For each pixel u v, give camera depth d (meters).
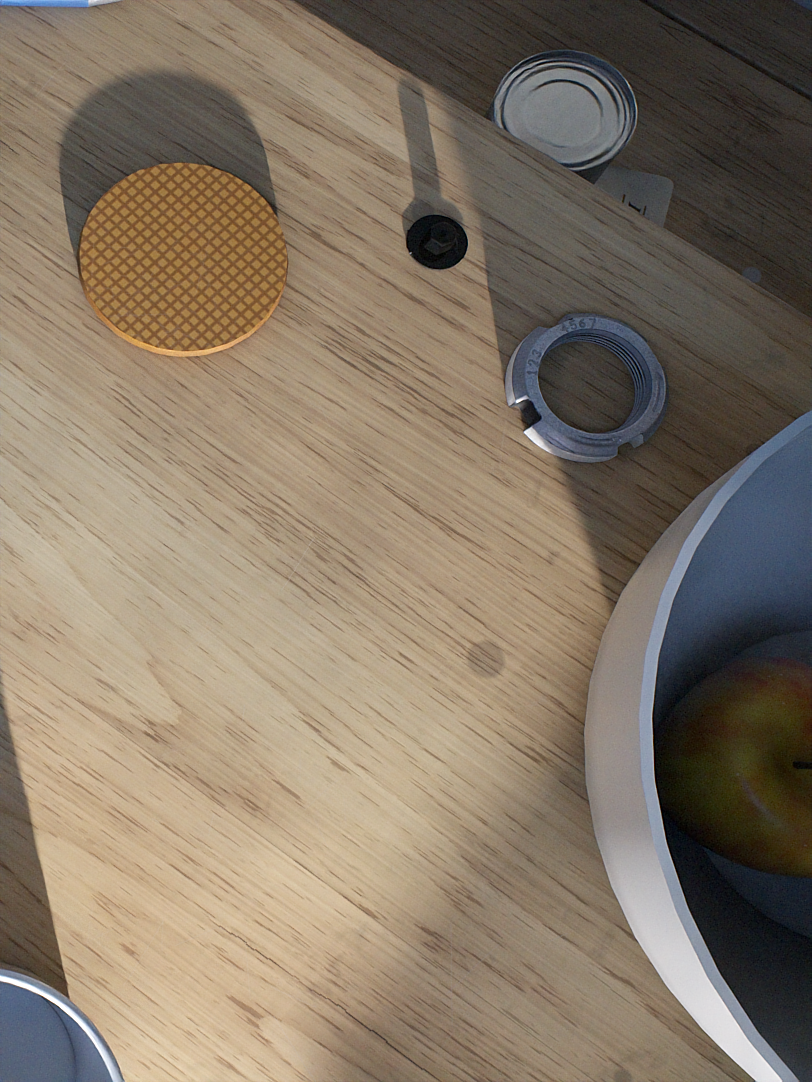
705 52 0.847
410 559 0.465
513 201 0.498
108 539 0.468
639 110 0.837
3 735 0.452
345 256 0.493
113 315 0.482
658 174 0.826
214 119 0.508
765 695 0.387
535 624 0.459
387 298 0.489
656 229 0.494
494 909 0.436
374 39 0.853
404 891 0.438
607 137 0.672
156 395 0.481
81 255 0.488
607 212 0.496
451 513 0.469
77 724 0.453
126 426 0.478
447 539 0.466
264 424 0.478
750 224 0.817
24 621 0.461
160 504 0.471
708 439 0.474
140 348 0.486
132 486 0.473
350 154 0.503
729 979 0.400
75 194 0.501
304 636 0.459
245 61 0.514
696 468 0.471
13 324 0.489
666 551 0.363
